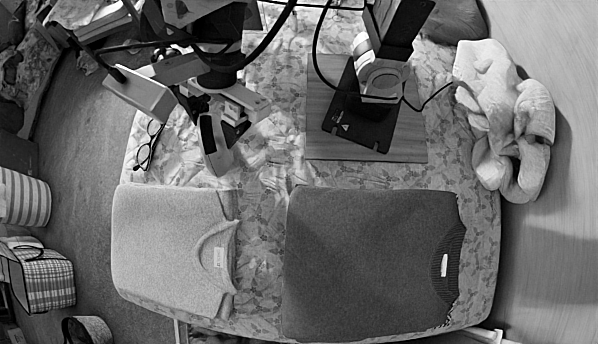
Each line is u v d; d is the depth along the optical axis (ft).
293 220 1.013
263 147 1.367
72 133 3.582
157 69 0.578
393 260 0.965
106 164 3.353
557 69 0.694
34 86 3.388
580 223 0.545
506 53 0.999
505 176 1.064
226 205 1.198
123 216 1.180
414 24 0.616
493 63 1.045
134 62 3.873
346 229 0.983
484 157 1.248
